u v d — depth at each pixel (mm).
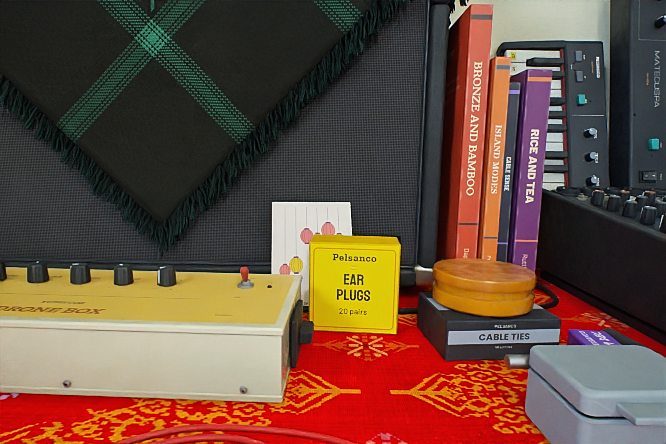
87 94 408
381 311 343
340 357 304
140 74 407
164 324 236
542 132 409
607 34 647
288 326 266
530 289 302
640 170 567
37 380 244
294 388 261
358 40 398
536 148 411
